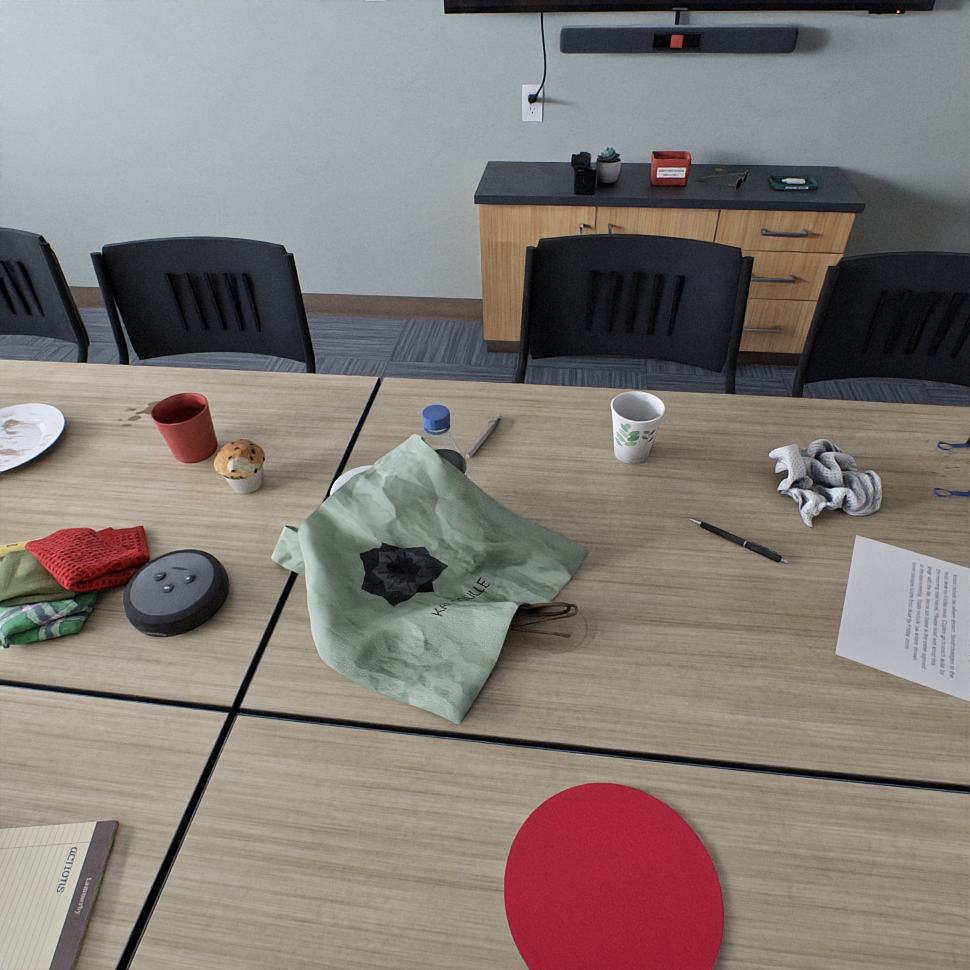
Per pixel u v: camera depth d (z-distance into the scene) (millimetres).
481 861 651
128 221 2831
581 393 1220
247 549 963
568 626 850
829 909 611
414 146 2486
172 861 658
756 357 2592
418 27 2231
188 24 2310
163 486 1068
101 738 756
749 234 2213
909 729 735
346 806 693
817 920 605
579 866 643
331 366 2691
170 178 2684
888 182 2354
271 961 594
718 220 2199
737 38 2058
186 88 2450
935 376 1451
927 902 611
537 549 886
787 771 713
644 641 830
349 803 696
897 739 727
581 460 1084
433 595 882
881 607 854
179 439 1067
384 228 2710
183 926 616
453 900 627
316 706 778
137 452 1134
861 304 1368
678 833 661
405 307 2930
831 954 585
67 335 1686
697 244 1374
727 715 754
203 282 1529
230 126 2521
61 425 1171
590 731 746
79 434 1176
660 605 869
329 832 675
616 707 766
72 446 1152
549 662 812
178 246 1480
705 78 2221
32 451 1125
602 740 738
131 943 612
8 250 1582
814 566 908
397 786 707
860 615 846
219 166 2627
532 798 694
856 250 2523
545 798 694
